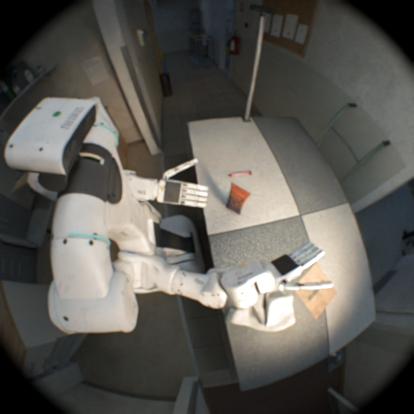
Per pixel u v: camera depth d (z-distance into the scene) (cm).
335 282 53.1
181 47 424.1
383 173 58.7
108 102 122.9
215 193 71.4
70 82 79.7
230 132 87.7
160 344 104.4
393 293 66.8
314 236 62.3
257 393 78.5
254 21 106.0
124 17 45.5
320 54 64.8
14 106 52.5
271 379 37.5
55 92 78.3
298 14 49.4
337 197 70.0
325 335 43.5
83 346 92.7
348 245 59.4
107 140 25.2
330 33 41.9
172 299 122.3
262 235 63.4
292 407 61.5
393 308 51.3
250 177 74.6
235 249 61.5
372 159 65.2
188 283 39.6
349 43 35.2
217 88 258.3
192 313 117.4
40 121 8.9
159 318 114.9
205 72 303.8
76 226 15.9
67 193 16.5
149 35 134.8
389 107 37.2
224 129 88.9
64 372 54.8
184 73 305.7
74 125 11.5
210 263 134.9
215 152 81.2
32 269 113.6
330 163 109.4
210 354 101.2
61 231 14.5
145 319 113.8
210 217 66.9
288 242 61.8
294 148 83.2
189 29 346.6
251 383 37.5
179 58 388.5
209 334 109.5
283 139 86.1
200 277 41.5
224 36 226.8
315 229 63.5
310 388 71.2
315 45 62.7
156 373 90.2
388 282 89.5
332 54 54.8
